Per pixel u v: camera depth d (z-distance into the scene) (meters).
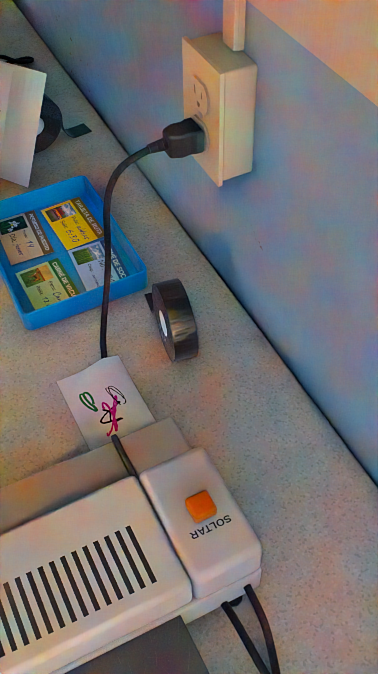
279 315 0.739
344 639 0.582
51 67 1.154
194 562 0.536
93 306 0.812
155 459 0.642
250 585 0.582
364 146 0.499
